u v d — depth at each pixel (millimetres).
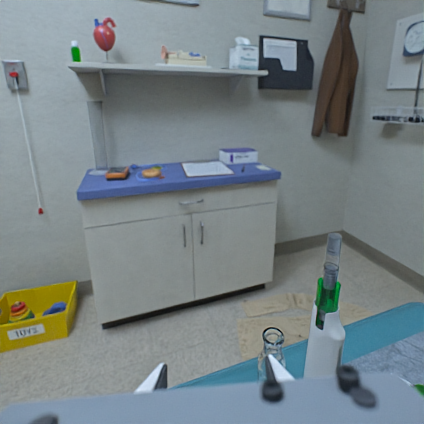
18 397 1026
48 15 1179
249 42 1412
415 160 1576
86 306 1479
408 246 1667
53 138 1303
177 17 1365
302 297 1534
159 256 1257
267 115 1685
